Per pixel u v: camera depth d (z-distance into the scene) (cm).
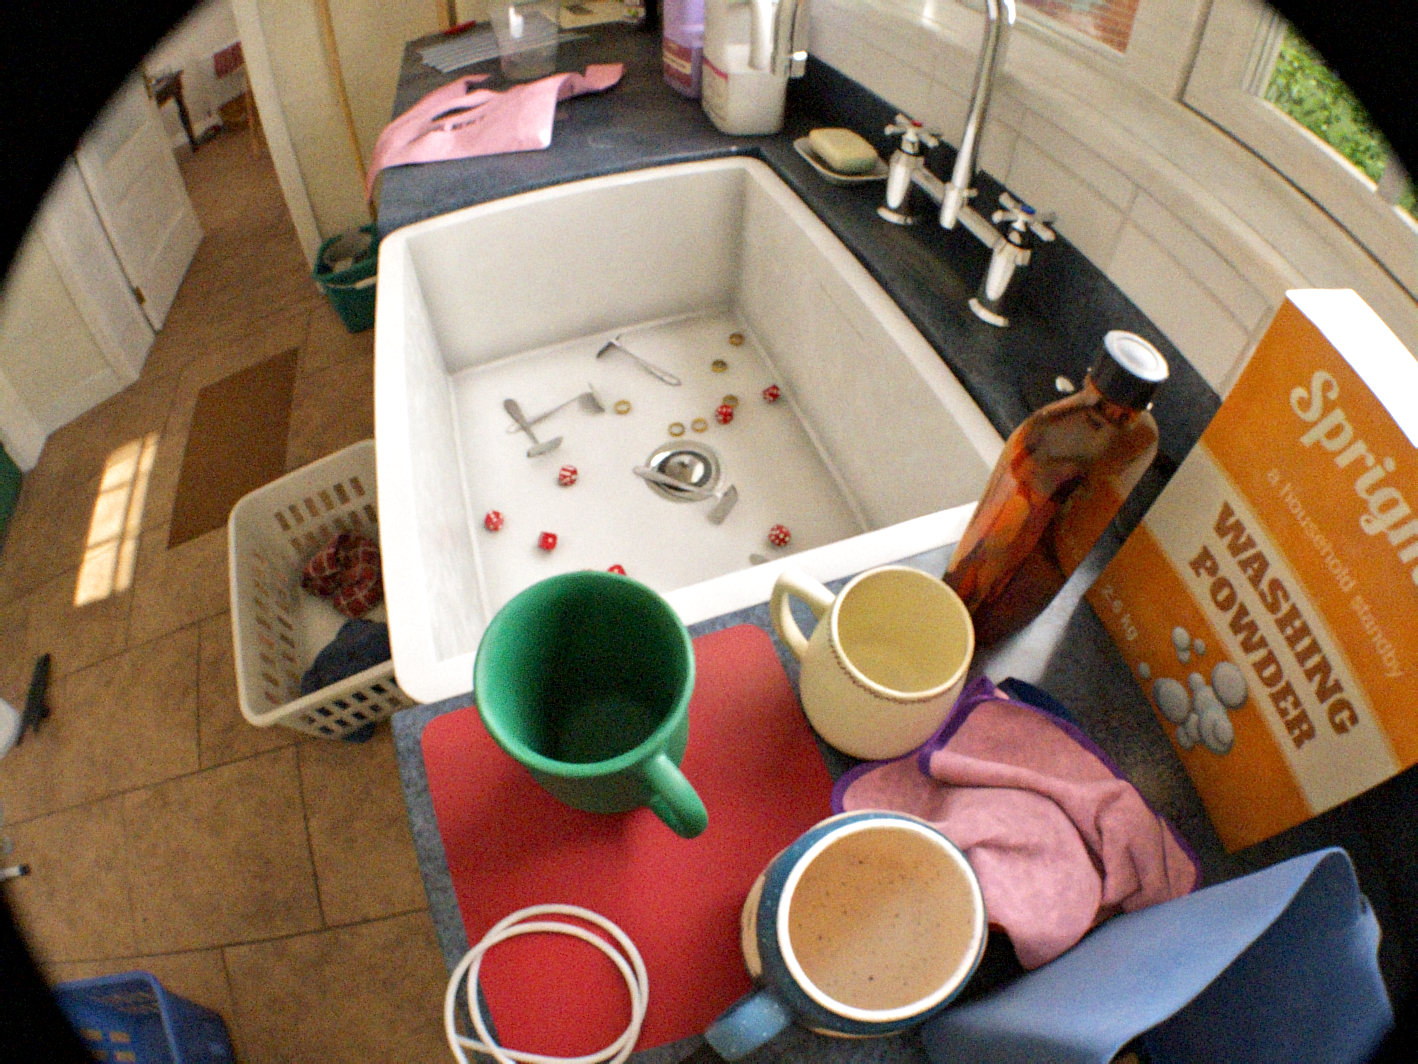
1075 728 35.9
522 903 32.7
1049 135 48.1
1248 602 29.8
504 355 86.5
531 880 33.4
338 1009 99.4
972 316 58.6
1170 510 33.9
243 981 98.6
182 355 193.8
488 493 75.7
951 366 56.4
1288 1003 17.5
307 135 155.7
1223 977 21.9
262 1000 97.3
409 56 111.6
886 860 32.3
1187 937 18.9
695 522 74.5
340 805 120.6
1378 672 21.9
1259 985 19.4
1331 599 24.2
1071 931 26.9
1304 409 23.1
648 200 75.3
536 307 82.4
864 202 68.9
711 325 91.5
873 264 62.5
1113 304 49.5
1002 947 32.3
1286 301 21.8
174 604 141.1
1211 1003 22.6
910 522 47.7
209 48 297.8
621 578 30.2
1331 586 24.1
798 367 79.9
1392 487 19.3
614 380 85.3
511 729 29.4
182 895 105.3
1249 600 29.7
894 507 67.8
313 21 124.0
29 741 115.7
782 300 78.1
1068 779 34.9
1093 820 30.7
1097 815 31.7
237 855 112.2
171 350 195.8
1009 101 50.4
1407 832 29.7
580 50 102.7
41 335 146.2
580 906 32.9
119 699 126.2
